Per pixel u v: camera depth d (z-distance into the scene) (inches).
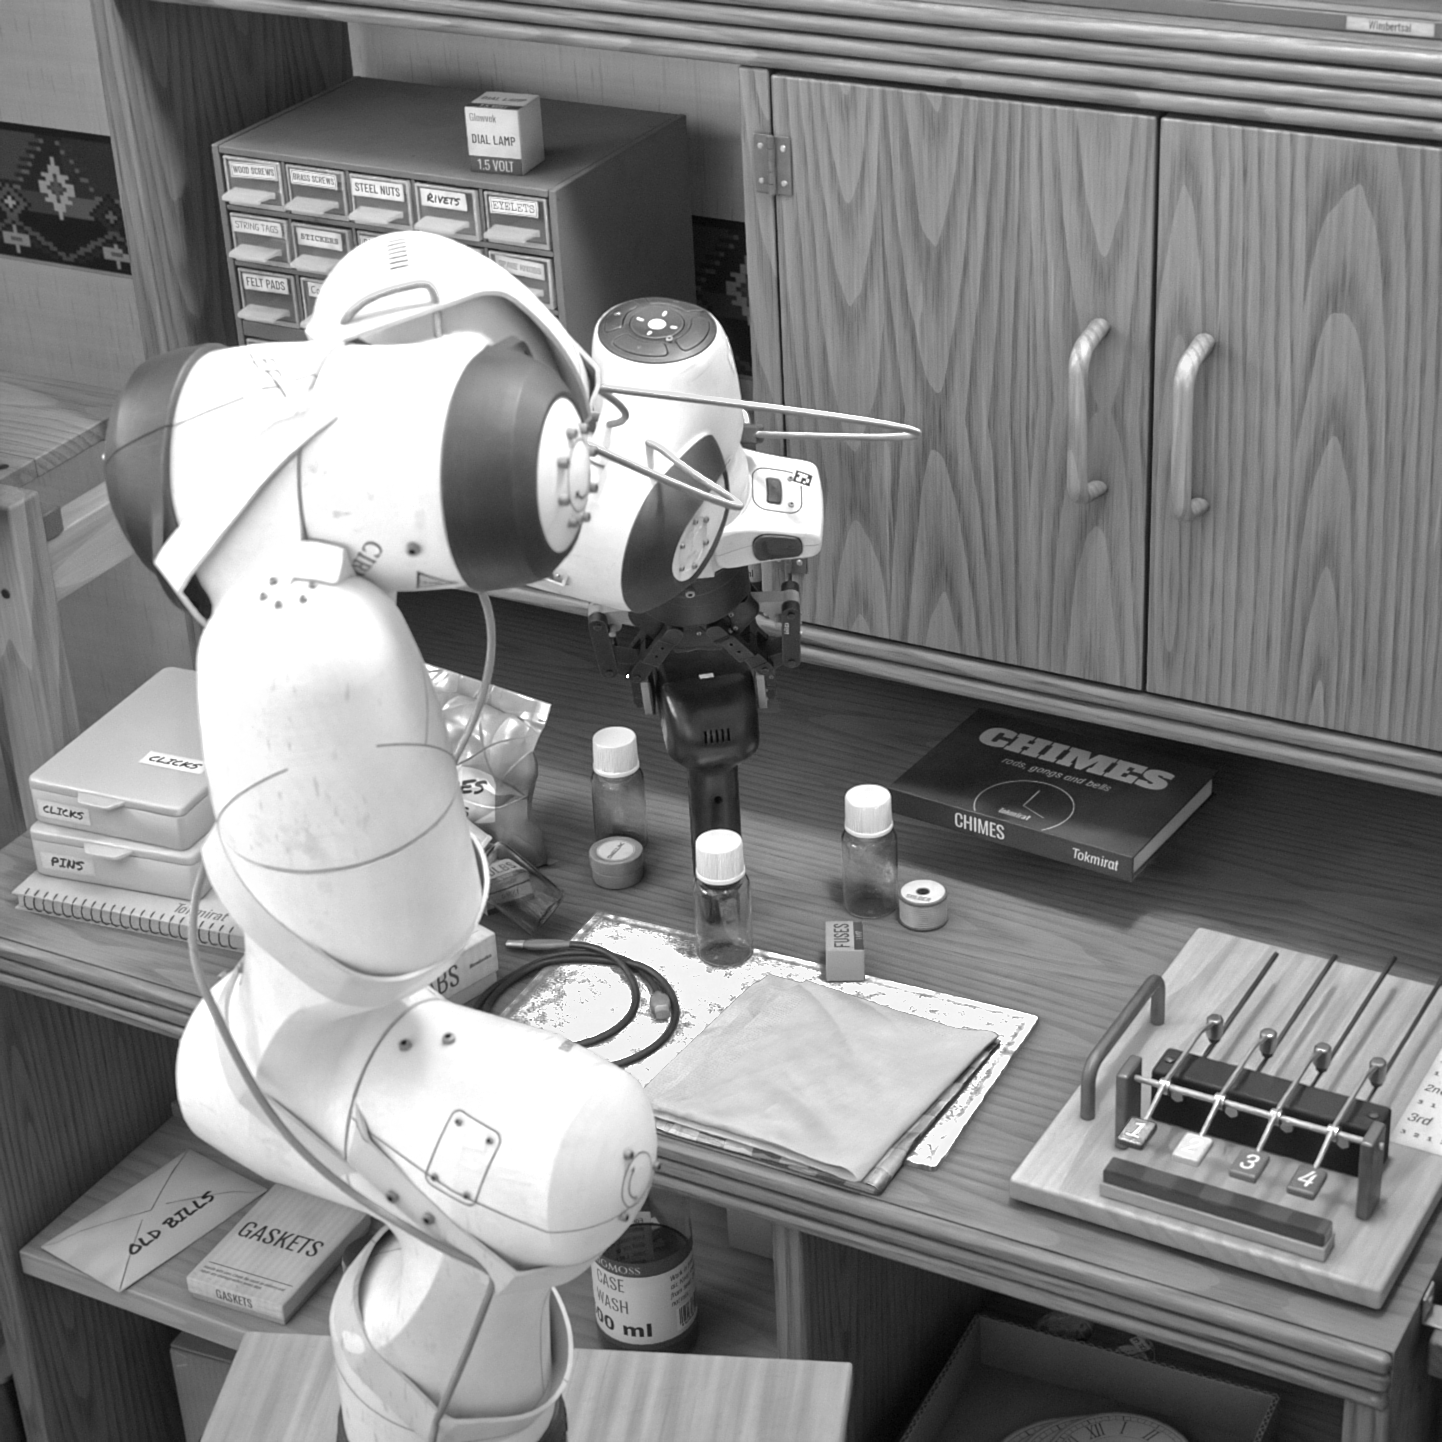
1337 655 69.93
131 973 77.46
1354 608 69.13
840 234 71.40
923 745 86.21
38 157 99.45
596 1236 53.12
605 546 64.06
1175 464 68.00
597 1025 73.98
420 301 51.49
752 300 73.59
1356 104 63.47
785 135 70.89
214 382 49.85
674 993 74.76
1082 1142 67.78
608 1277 78.89
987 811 77.73
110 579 107.24
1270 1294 63.96
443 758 50.29
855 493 74.68
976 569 73.91
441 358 49.74
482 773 80.16
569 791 84.83
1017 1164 68.43
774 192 71.60
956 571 74.24
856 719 87.81
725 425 66.59
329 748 48.32
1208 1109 67.38
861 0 68.29
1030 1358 80.14
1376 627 69.07
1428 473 66.62
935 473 73.20
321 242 80.81
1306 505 68.51
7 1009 83.64
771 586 77.42
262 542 49.42
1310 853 79.89
